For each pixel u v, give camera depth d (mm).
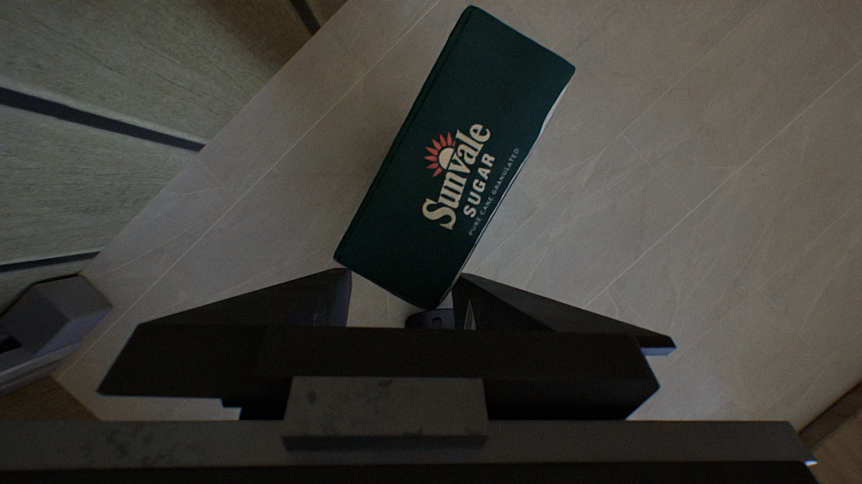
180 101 229
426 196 116
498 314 89
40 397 286
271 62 267
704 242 295
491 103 113
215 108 260
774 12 279
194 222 292
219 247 294
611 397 51
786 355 304
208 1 189
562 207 292
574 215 293
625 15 279
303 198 291
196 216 291
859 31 281
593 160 289
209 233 293
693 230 294
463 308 130
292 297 76
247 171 288
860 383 305
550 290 298
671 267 297
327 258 295
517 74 113
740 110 286
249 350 50
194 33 198
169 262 295
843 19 280
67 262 273
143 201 283
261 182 289
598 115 286
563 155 288
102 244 288
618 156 289
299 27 259
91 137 201
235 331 52
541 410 53
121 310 298
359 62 281
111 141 214
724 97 285
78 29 154
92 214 251
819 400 308
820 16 280
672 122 286
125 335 300
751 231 295
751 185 291
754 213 293
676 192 291
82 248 273
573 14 279
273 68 274
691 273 297
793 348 304
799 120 287
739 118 286
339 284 115
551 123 286
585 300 299
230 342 51
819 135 288
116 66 179
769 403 308
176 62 204
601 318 71
